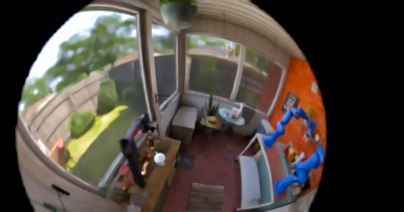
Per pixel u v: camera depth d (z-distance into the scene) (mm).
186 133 1703
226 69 2664
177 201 1174
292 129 583
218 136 2092
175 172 1532
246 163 1212
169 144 958
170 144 961
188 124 1620
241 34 519
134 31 374
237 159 1515
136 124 546
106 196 530
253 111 1529
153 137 1007
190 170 1543
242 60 958
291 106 551
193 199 1174
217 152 1774
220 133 2163
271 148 758
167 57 1081
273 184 439
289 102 591
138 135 965
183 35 1019
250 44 590
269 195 618
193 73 3360
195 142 1988
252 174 1031
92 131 2404
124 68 2489
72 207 201
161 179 703
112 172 661
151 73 768
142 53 583
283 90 707
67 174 249
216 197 1148
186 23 204
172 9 116
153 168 775
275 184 426
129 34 361
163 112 1348
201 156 1734
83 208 291
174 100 1685
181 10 119
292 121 576
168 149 917
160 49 839
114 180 645
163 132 1635
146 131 776
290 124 640
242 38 581
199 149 1856
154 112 1131
